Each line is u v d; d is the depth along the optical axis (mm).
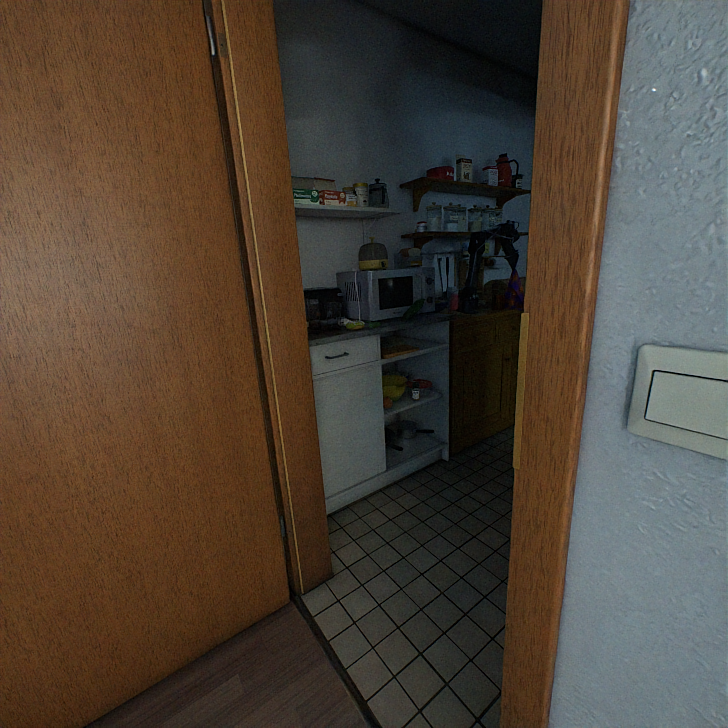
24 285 743
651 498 319
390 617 1231
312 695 1017
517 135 2706
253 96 930
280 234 1038
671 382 281
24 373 769
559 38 292
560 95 300
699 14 237
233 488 1094
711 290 260
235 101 911
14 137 697
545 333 352
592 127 286
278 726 952
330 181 1784
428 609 1250
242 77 908
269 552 1212
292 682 1053
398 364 2377
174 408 955
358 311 1863
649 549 329
